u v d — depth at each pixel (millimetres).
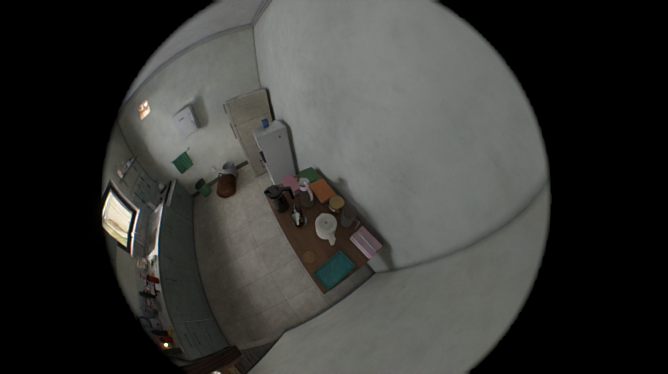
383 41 198
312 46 414
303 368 218
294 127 1252
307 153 1311
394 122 412
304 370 201
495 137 111
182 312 395
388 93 352
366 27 178
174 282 567
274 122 1381
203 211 1786
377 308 520
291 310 1111
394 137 452
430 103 251
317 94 675
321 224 830
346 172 893
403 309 352
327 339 450
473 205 257
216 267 1283
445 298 214
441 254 452
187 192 1697
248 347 685
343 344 339
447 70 128
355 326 462
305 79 664
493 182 164
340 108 605
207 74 755
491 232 191
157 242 570
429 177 398
